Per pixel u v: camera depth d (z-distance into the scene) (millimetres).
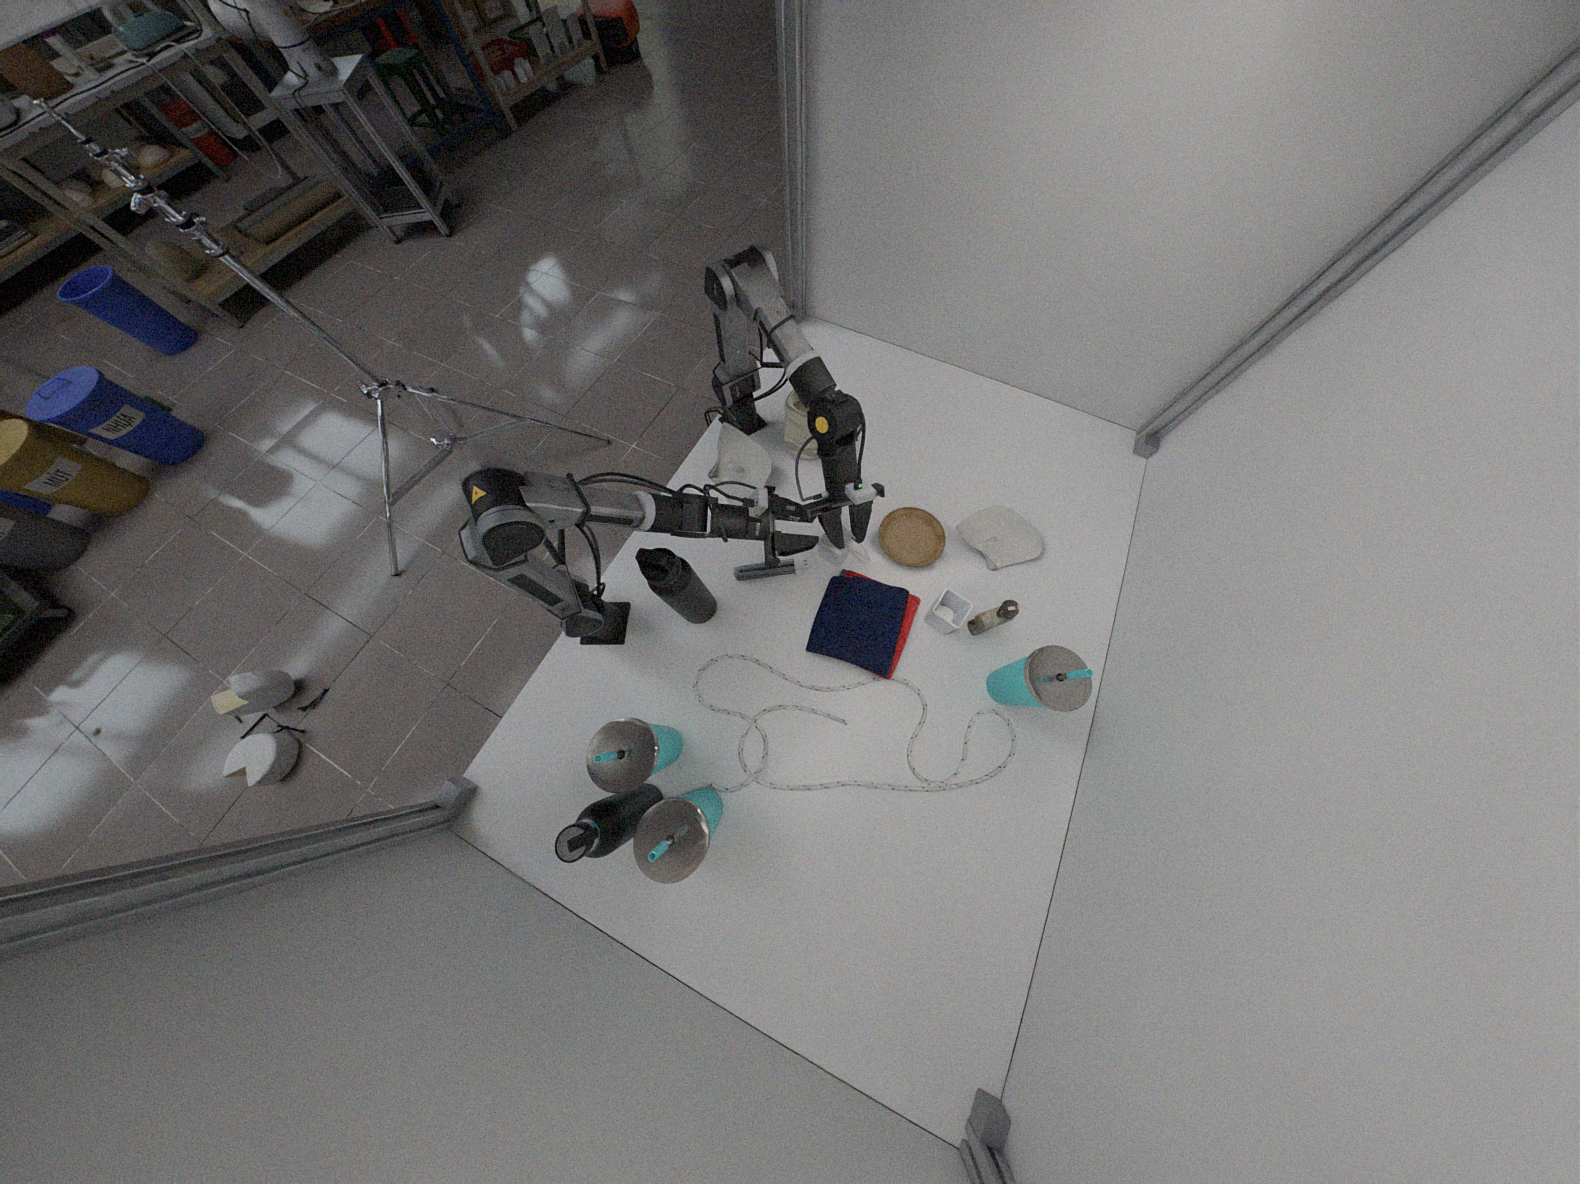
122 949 304
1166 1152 353
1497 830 263
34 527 1508
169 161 2475
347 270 2305
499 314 2165
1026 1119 498
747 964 601
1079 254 727
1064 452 945
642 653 767
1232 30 462
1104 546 858
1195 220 621
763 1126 440
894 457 933
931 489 903
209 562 1630
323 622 1544
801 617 795
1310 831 365
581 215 2493
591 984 513
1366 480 449
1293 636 457
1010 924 622
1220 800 457
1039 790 690
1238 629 530
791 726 724
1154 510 828
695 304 2200
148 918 332
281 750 1320
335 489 1762
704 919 621
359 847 513
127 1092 239
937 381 1018
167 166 2467
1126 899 513
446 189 2415
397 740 1397
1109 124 575
